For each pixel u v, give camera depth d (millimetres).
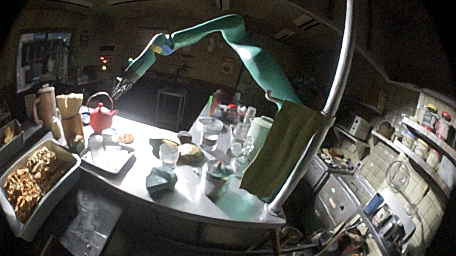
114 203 304
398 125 663
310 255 456
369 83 1100
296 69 2909
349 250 384
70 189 247
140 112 3059
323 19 433
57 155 289
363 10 371
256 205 420
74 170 256
